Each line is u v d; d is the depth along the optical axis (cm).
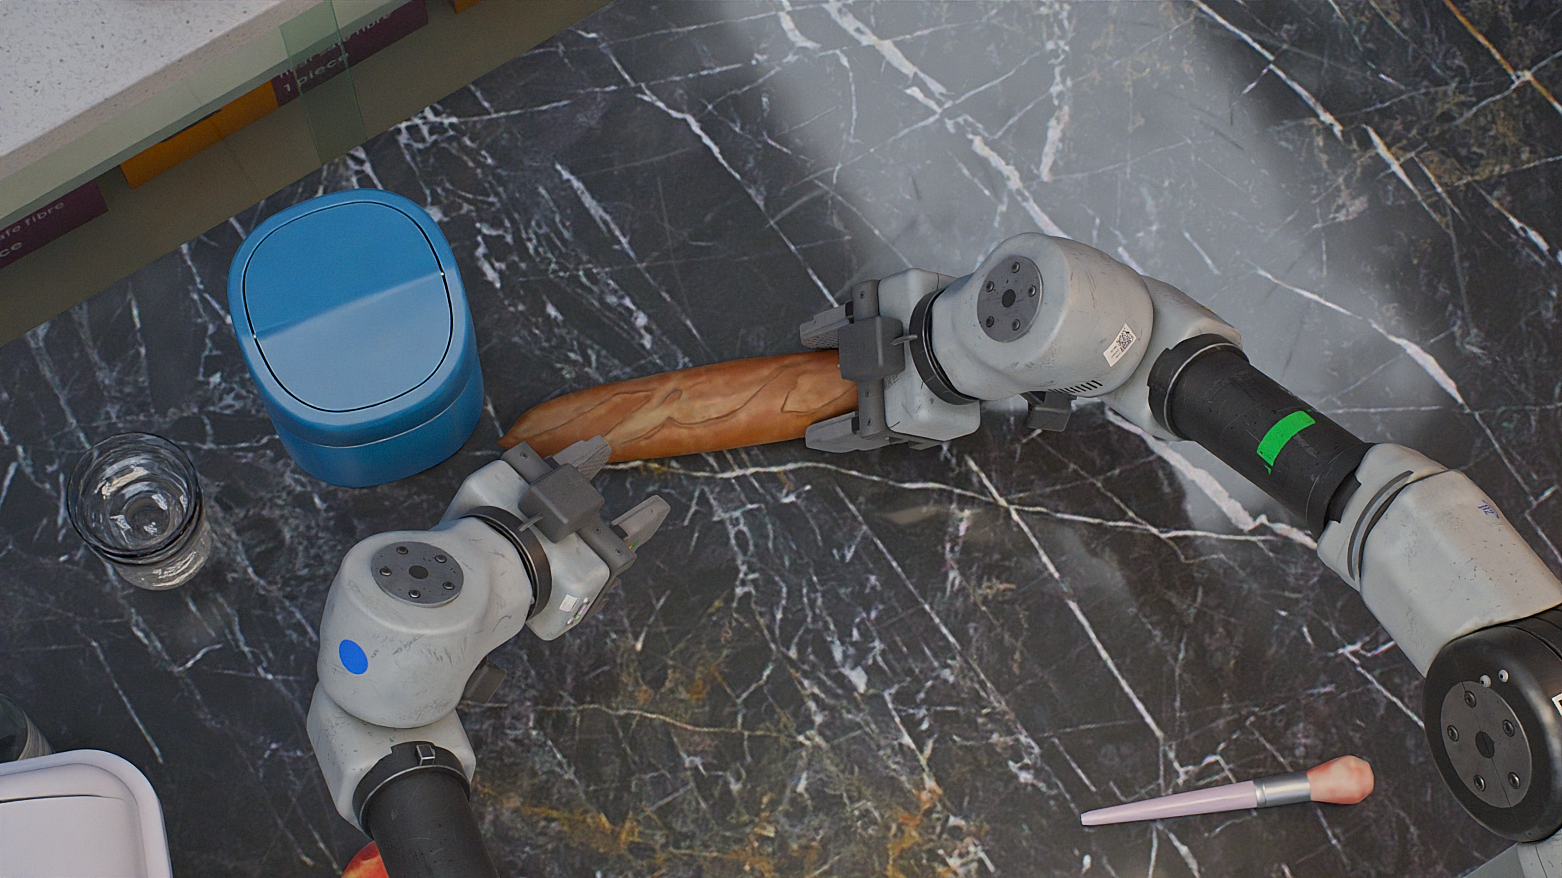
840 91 225.3
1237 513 217.8
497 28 272.1
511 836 210.8
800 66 225.8
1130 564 216.7
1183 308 203.8
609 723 213.0
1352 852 211.9
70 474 216.6
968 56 226.3
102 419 217.7
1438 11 228.0
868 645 214.8
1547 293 222.6
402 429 207.6
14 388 218.2
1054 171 224.1
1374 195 224.2
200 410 218.0
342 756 191.9
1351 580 190.2
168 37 211.8
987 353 202.1
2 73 210.8
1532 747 178.3
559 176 223.1
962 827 211.7
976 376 204.6
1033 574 216.4
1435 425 219.8
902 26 226.7
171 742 212.0
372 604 188.5
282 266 204.2
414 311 204.5
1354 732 214.0
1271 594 216.4
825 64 225.8
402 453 212.0
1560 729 177.0
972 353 203.1
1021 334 200.0
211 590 214.8
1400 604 186.0
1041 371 200.7
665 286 221.2
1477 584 183.5
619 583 215.5
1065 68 226.2
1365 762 211.3
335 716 193.5
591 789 211.8
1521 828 180.9
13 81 210.7
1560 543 217.8
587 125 224.2
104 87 210.7
